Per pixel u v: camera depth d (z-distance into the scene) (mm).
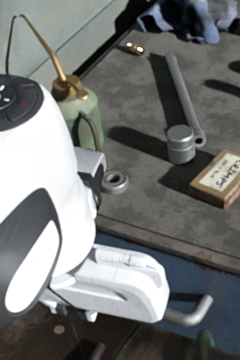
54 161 517
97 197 627
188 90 1185
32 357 866
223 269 901
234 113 1126
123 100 1181
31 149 491
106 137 1111
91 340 878
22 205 490
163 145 1082
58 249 529
